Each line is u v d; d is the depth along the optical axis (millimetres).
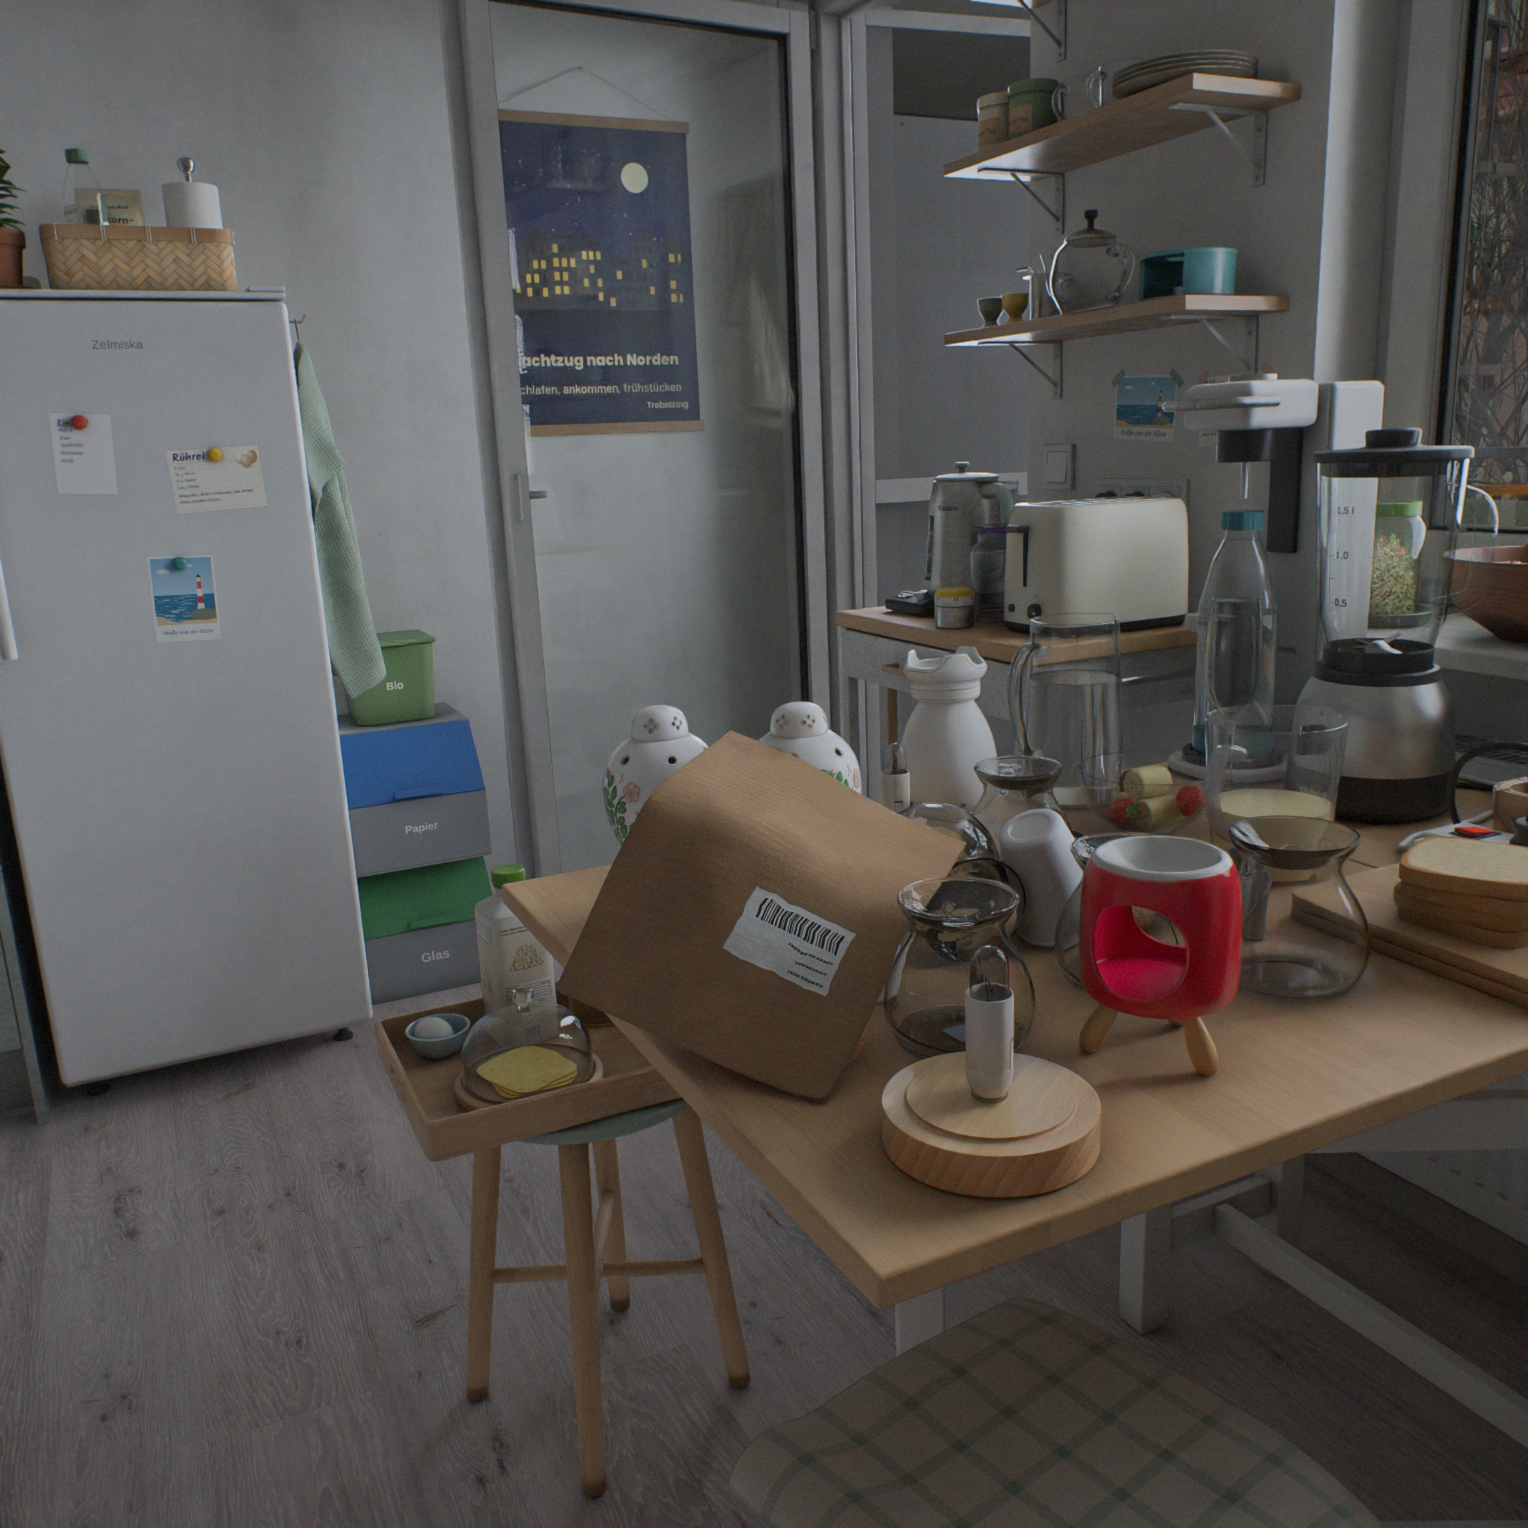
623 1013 877
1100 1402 959
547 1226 2005
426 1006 2826
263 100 2720
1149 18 2072
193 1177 2184
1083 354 2319
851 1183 725
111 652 2261
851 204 3193
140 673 2288
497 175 2718
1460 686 1750
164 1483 1529
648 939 892
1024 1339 1024
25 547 2174
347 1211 2067
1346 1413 1562
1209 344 2056
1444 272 1817
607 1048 1555
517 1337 1757
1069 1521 857
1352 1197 1995
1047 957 1022
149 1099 2460
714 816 925
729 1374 1639
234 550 2315
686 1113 1545
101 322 2158
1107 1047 870
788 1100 819
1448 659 1536
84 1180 2189
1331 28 1783
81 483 2190
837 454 3324
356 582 2511
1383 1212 1954
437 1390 1663
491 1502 1482
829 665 3491
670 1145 2223
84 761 2276
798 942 876
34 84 2544
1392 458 1232
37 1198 2140
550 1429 1589
